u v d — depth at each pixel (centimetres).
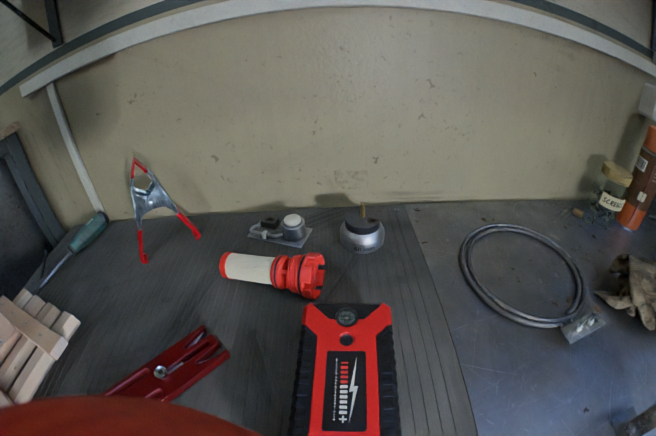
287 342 28.2
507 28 29.1
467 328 27.3
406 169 44.3
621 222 36.4
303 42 32.9
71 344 27.0
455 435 18.7
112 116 37.9
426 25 30.6
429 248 37.9
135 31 28.8
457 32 30.7
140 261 39.7
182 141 41.5
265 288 34.4
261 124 40.2
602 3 22.0
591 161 40.4
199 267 37.9
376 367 21.4
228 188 46.9
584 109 34.5
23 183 38.7
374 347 22.9
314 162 44.0
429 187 46.2
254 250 40.1
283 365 26.1
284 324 30.1
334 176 45.4
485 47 31.4
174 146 41.9
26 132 37.4
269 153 43.1
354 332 24.3
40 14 24.5
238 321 30.6
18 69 29.4
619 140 36.6
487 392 21.2
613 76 29.3
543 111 36.1
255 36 32.3
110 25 28.8
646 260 23.1
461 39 31.2
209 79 35.7
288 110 38.9
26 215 43.0
